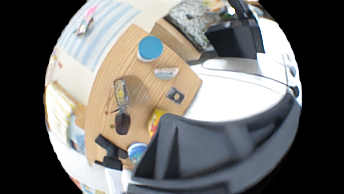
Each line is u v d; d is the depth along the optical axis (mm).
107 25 483
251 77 215
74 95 516
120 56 209
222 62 367
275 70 109
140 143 332
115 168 165
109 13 385
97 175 367
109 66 200
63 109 237
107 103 230
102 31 487
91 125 206
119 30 610
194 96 432
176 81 336
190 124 60
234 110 241
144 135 341
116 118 232
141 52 169
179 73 331
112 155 217
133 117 294
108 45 624
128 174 264
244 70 250
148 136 353
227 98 282
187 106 407
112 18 464
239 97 241
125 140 301
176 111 384
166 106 350
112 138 268
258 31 58
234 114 235
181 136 57
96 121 218
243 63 260
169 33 334
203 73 434
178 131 62
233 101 257
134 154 273
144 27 748
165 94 331
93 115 207
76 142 378
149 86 290
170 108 363
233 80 285
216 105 311
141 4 537
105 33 527
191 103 426
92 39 452
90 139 207
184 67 334
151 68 273
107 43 605
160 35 388
